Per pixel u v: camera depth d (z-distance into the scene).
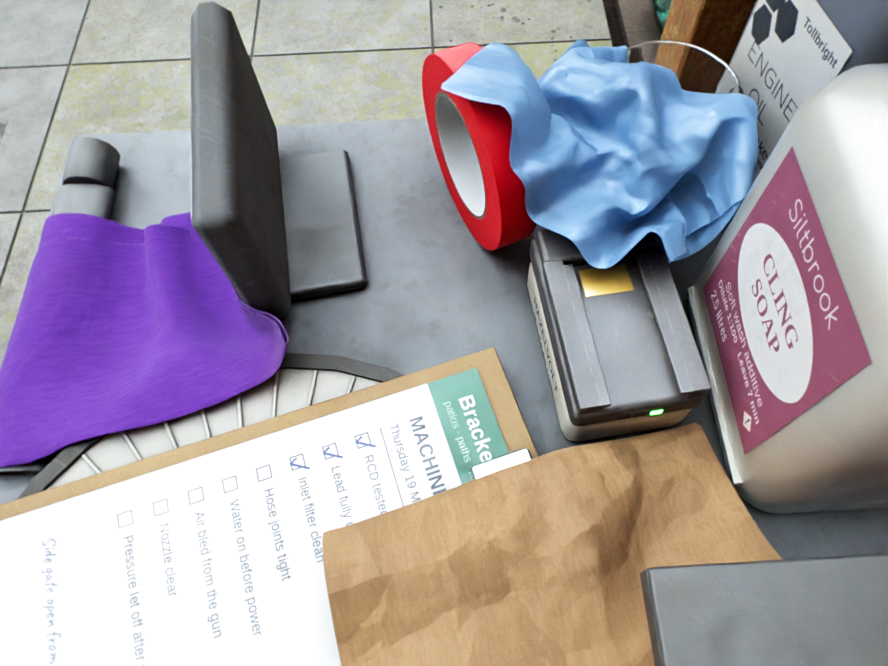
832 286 0.252
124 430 0.365
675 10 0.886
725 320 0.355
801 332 0.277
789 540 0.356
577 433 0.361
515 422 0.359
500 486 0.328
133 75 1.571
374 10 1.665
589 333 0.346
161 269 0.420
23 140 1.481
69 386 0.386
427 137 0.491
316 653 0.308
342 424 0.359
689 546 0.334
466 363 0.376
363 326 0.419
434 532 0.316
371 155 0.484
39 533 0.335
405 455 0.351
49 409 0.376
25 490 0.349
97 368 0.396
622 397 0.338
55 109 1.530
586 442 0.382
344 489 0.343
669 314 0.350
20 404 0.378
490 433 0.355
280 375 0.381
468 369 0.374
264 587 0.321
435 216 0.458
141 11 1.675
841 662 0.218
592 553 0.310
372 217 0.458
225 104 0.344
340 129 0.496
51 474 0.353
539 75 1.551
